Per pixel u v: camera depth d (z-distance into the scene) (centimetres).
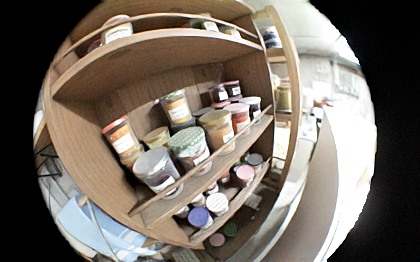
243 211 59.7
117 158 25.1
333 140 19.3
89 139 12.7
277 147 62.3
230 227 46.0
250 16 18.9
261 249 65.2
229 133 25.9
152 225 15.3
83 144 10.0
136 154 23.3
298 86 26.2
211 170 24.9
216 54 28.5
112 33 5.7
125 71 15.1
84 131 11.4
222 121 23.4
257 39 25.2
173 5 11.2
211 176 23.2
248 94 44.9
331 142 21.3
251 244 77.1
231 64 41.7
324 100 120.2
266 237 77.3
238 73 42.2
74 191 15.0
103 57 6.3
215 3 13.0
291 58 21.9
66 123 5.7
